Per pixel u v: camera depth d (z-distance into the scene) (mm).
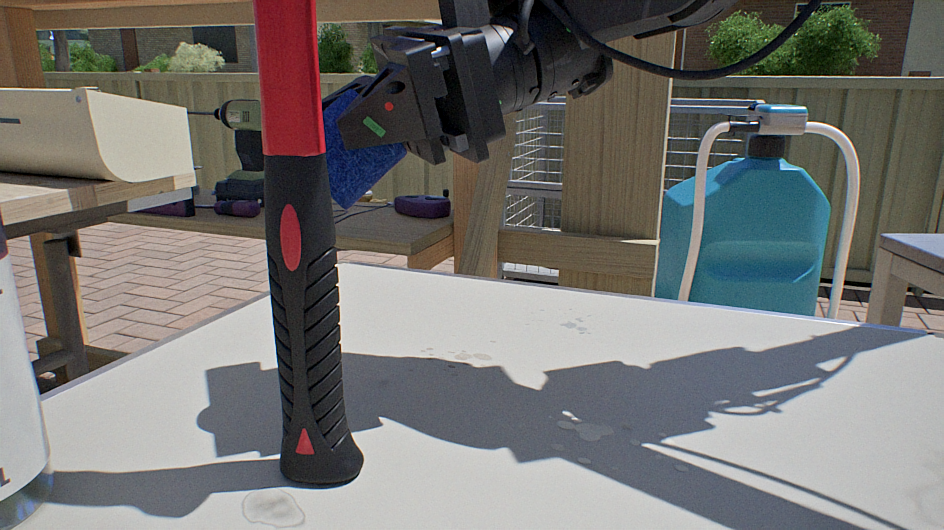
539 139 3116
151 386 450
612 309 601
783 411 421
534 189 2600
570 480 348
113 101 625
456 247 1309
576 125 1266
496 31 381
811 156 2847
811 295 1913
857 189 1804
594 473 354
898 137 2692
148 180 671
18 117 644
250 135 1379
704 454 373
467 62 340
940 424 406
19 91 631
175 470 355
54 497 333
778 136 1811
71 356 774
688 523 315
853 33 17728
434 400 433
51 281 753
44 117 631
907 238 751
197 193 1563
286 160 301
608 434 392
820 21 17785
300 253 309
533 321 571
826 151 2821
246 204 1304
